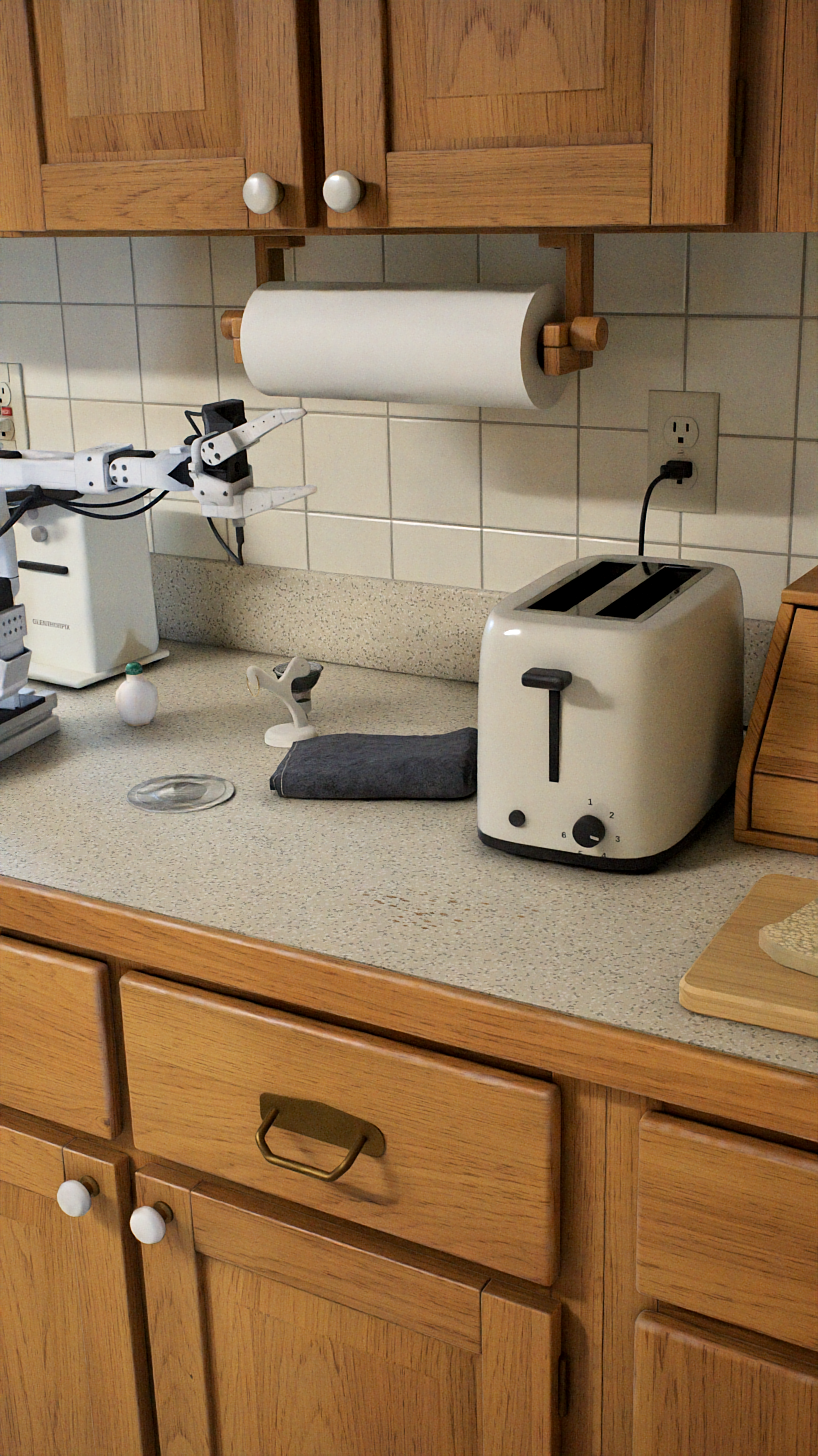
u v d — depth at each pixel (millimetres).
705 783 1295
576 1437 1180
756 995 1016
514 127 1196
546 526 1636
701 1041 1000
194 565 1857
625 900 1196
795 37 1095
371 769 1399
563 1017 1032
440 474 1680
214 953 1163
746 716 1570
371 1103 1158
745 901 1147
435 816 1362
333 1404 1270
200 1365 1336
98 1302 1379
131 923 1197
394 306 1389
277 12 1258
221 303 1754
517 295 1342
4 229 1455
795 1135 968
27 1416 1480
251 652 1851
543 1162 1095
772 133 1120
